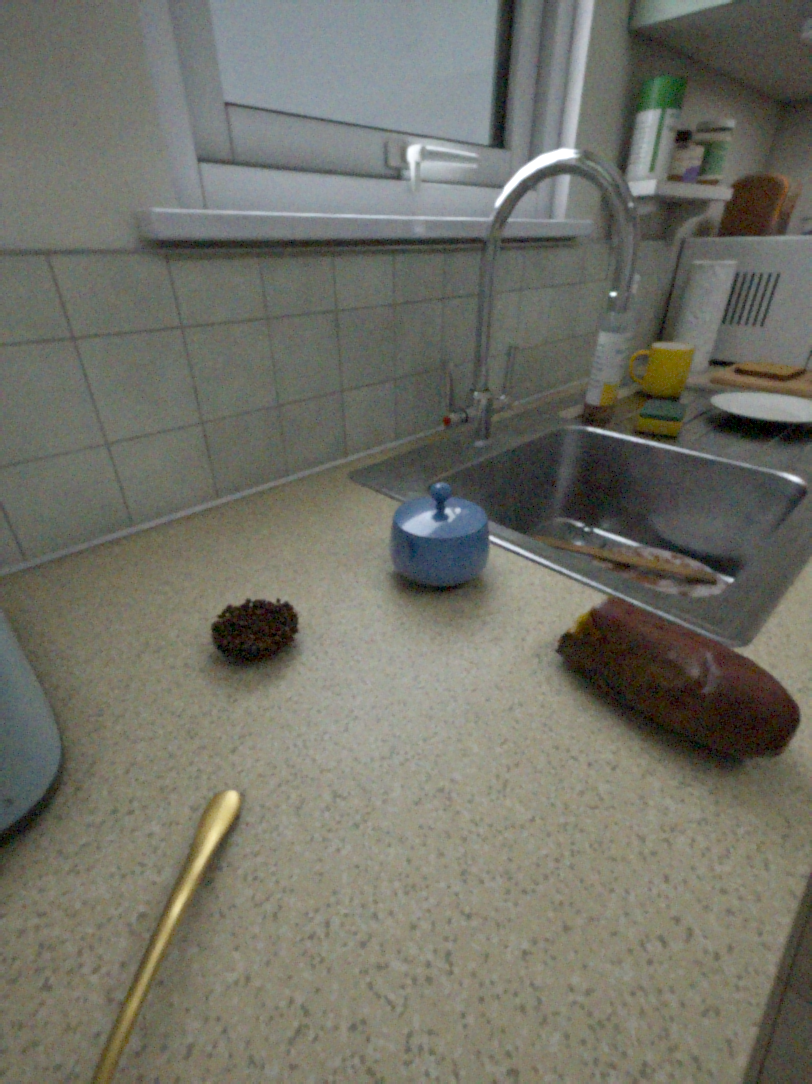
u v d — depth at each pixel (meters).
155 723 0.353
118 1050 0.194
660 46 0.948
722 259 1.215
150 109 0.470
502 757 0.329
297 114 0.625
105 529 0.559
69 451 0.510
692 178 1.075
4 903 0.260
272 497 0.657
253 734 0.344
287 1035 0.217
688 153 0.993
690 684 0.317
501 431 0.870
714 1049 0.214
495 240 0.675
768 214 1.175
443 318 0.797
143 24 0.471
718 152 1.077
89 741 0.341
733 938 0.246
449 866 0.273
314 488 0.681
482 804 0.302
